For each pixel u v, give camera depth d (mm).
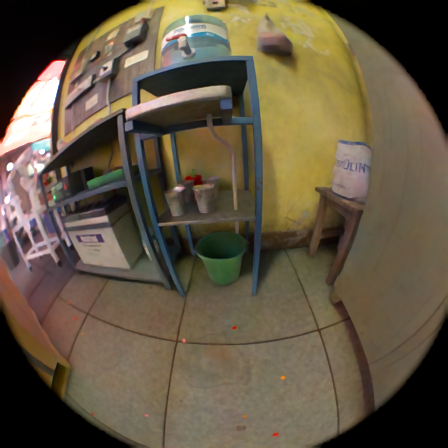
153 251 562
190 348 419
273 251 894
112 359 305
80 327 378
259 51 359
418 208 114
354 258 370
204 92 170
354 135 536
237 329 488
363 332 243
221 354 398
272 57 375
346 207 440
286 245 898
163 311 565
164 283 655
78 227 567
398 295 154
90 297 569
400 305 135
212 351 409
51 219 497
